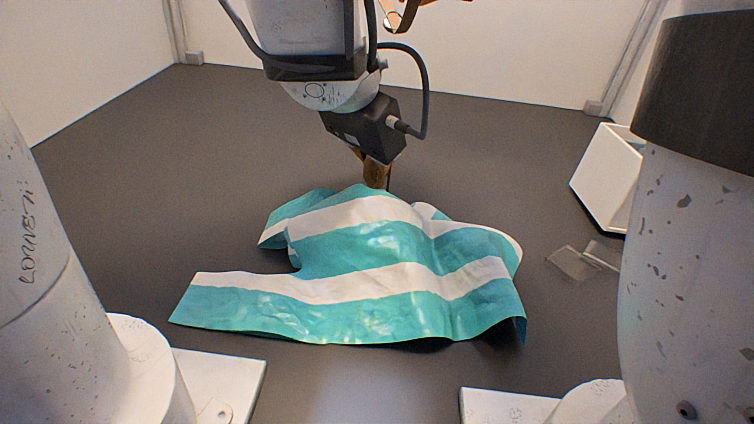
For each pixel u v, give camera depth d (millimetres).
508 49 846
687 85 52
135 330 250
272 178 558
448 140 712
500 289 359
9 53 508
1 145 123
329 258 388
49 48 567
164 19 835
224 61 913
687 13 56
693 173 54
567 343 380
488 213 542
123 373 209
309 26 257
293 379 324
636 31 782
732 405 53
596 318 409
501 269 374
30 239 139
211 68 890
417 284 358
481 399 315
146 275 396
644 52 795
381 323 358
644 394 71
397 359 349
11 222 130
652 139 58
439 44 851
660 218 62
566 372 355
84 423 184
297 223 396
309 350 347
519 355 364
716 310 53
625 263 75
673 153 58
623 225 513
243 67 916
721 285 52
